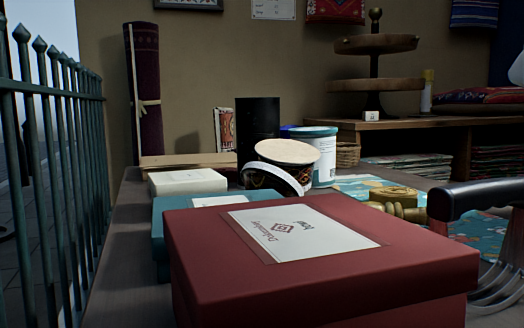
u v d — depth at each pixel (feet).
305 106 6.192
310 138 2.723
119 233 1.916
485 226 1.878
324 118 6.001
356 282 0.709
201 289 0.660
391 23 6.399
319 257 0.785
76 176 2.966
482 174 5.476
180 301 0.973
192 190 2.098
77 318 2.676
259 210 1.133
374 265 0.741
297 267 0.740
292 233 0.929
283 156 2.201
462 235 1.761
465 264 0.791
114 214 2.253
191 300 0.686
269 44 5.891
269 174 2.069
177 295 1.031
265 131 2.744
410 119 5.145
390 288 0.736
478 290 1.271
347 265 0.744
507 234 1.260
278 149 2.297
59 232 2.338
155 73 5.057
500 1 6.730
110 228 1.997
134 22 4.875
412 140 6.310
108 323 1.125
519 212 1.219
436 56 6.723
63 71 2.836
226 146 5.124
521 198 1.138
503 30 6.709
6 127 1.577
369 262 0.756
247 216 1.076
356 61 6.323
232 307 0.635
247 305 0.643
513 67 1.951
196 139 5.792
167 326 1.103
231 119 5.106
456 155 5.432
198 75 5.668
